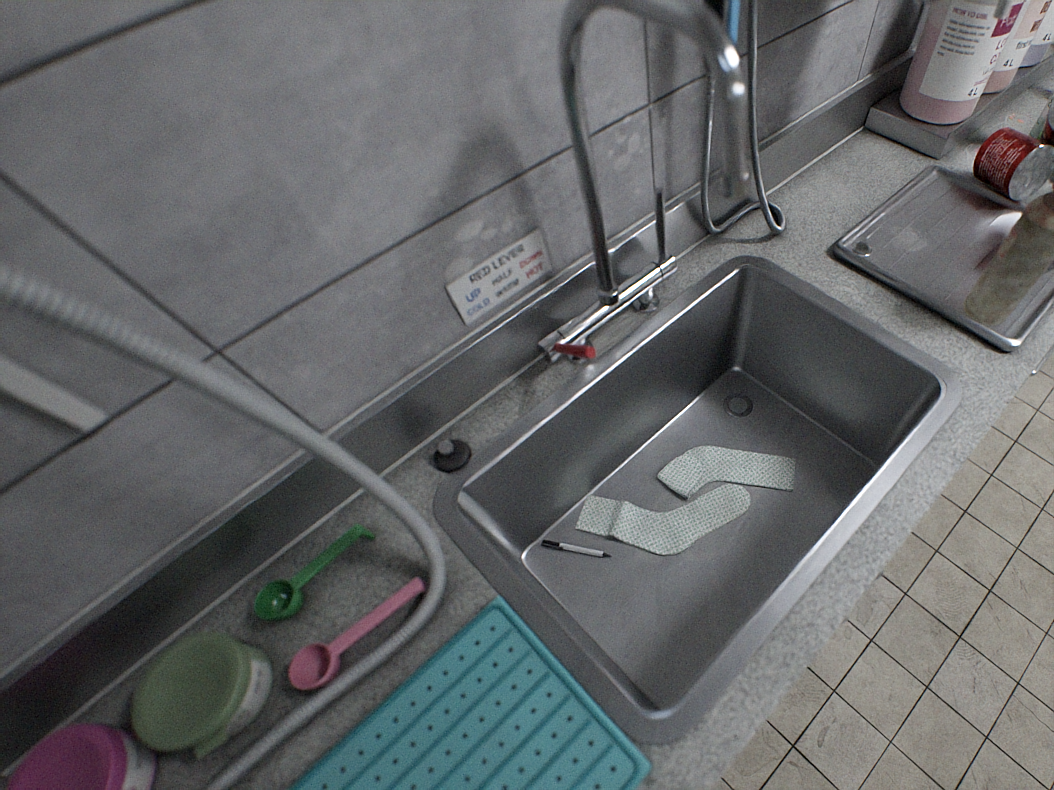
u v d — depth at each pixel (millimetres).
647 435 922
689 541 840
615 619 787
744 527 856
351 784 452
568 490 824
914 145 931
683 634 775
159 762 471
